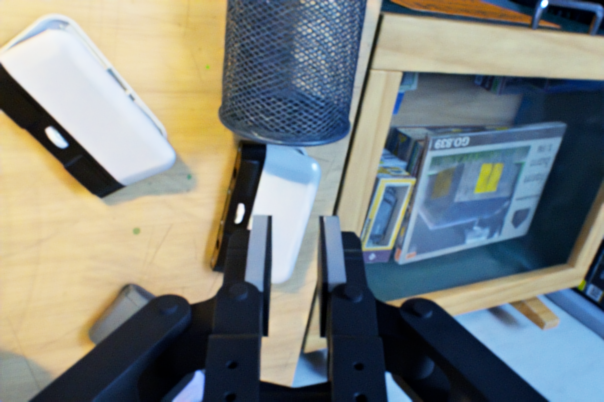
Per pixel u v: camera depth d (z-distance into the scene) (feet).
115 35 1.224
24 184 1.272
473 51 2.298
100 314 1.523
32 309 1.420
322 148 1.636
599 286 3.894
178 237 1.534
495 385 0.465
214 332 0.504
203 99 1.389
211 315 0.544
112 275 1.487
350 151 2.232
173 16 1.265
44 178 1.288
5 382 1.476
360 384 0.441
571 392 3.260
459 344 0.501
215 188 1.521
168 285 1.589
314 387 0.466
